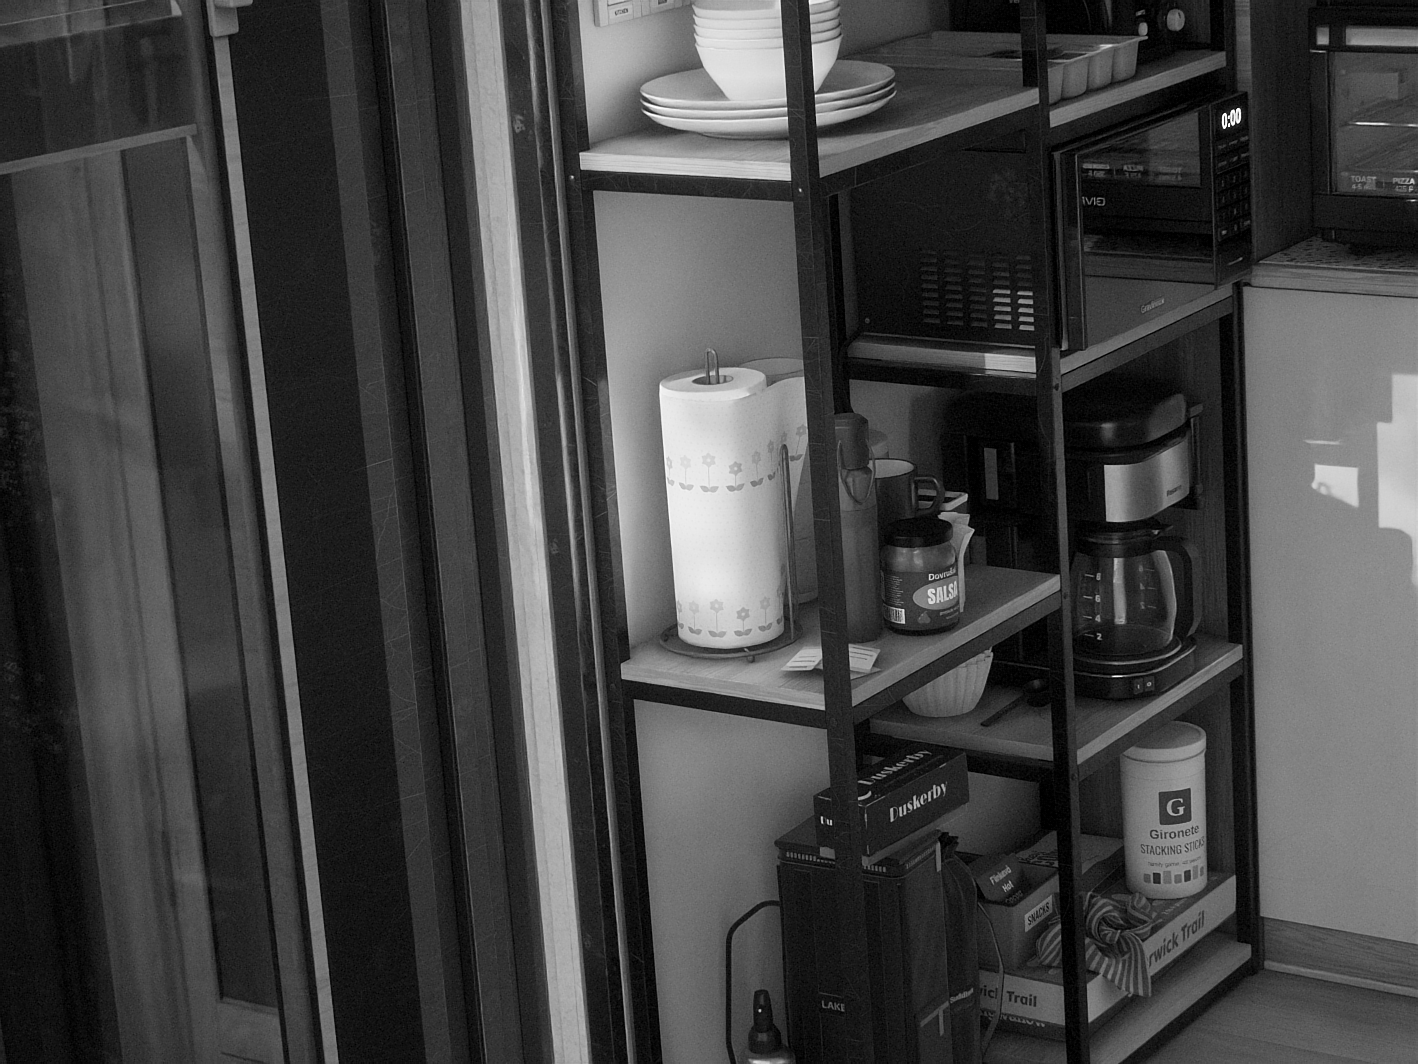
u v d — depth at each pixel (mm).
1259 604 4299
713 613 3678
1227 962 4368
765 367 3862
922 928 3787
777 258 3919
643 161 3508
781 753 4032
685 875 3895
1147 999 4277
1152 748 4262
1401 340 4094
